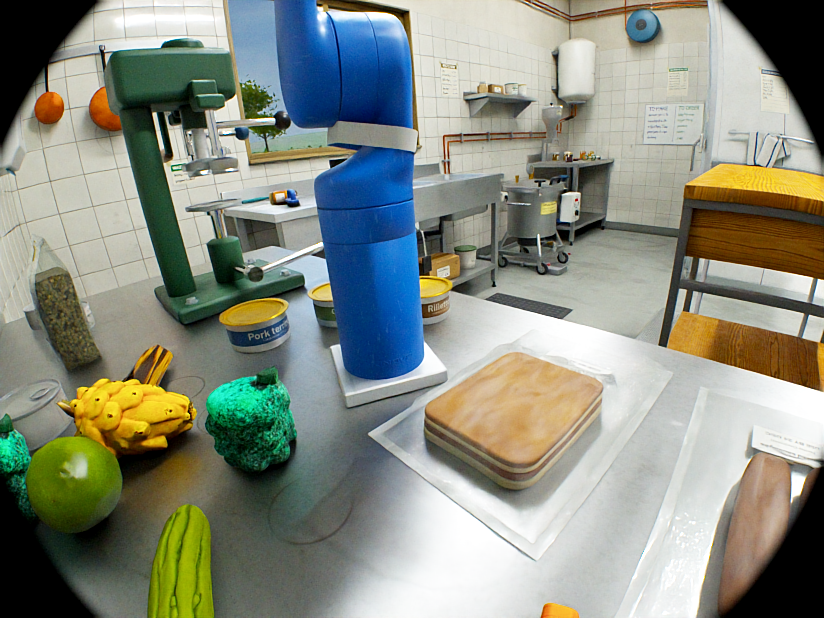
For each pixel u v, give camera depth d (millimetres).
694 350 1103
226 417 266
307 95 280
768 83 2002
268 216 1679
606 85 4100
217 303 627
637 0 3514
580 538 227
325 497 276
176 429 332
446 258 2666
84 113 1503
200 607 173
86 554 226
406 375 389
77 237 1617
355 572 220
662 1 3344
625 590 192
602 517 239
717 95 2286
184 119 599
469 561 222
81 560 221
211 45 1802
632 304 2564
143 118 545
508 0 3287
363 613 197
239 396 273
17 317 916
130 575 215
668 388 357
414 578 215
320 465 306
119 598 199
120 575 215
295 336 534
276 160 2188
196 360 489
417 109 2866
